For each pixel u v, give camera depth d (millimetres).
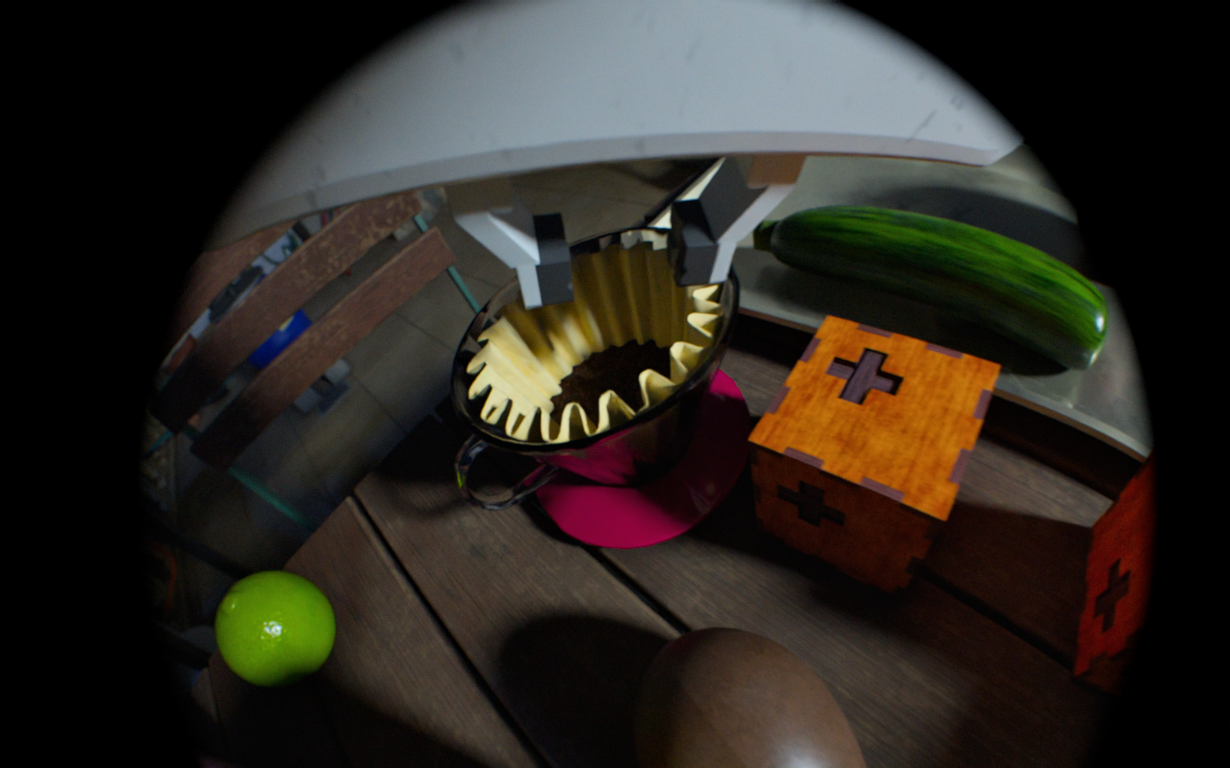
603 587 198
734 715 105
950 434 124
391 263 550
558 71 64
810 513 157
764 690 109
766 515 175
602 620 191
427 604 231
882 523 131
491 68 61
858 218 211
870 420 133
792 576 178
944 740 136
